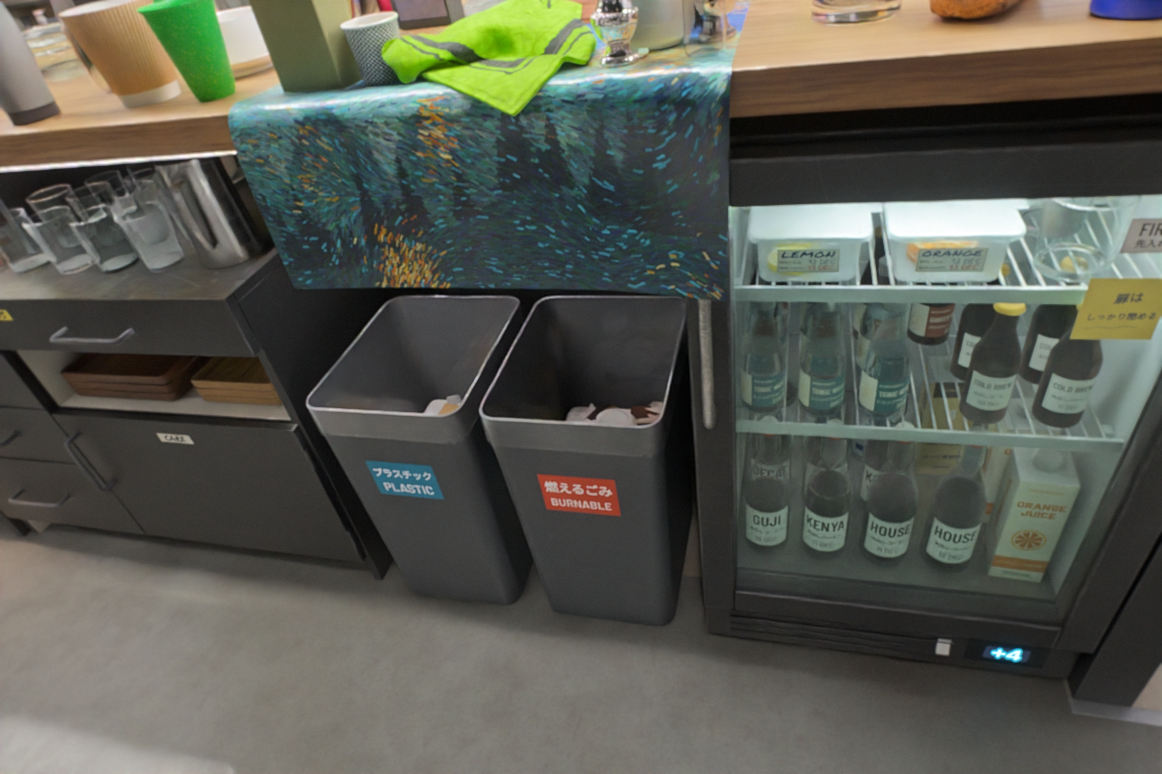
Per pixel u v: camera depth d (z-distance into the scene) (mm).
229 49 926
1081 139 597
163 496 1430
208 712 1284
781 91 628
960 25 627
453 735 1181
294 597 1463
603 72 665
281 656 1355
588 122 675
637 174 687
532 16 779
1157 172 588
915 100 606
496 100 682
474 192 752
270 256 1113
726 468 935
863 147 652
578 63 716
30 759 1266
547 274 790
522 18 773
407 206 787
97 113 900
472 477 1132
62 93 1055
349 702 1257
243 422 1221
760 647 1218
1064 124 628
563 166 706
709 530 1022
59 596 1567
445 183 755
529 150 706
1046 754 1017
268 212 845
